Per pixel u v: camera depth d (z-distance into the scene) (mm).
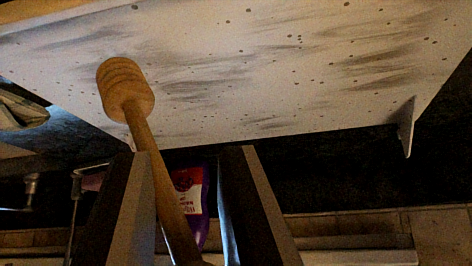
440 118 423
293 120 398
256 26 229
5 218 780
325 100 346
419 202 507
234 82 304
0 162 687
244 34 237
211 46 250
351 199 541
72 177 659
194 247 71
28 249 729
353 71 291
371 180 542
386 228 518
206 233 534
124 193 58
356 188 545
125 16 216
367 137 488
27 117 373
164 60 266
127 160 69
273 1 206
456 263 472
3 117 335
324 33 238
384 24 230
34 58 259
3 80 306
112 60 130
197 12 214
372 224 527
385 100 350
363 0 207
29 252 725
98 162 552
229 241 60
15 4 205
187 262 67
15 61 263
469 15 224
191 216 530
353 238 523
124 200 57
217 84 307
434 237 492
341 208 541
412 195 514
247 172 66
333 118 395
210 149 525
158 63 271
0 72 278
